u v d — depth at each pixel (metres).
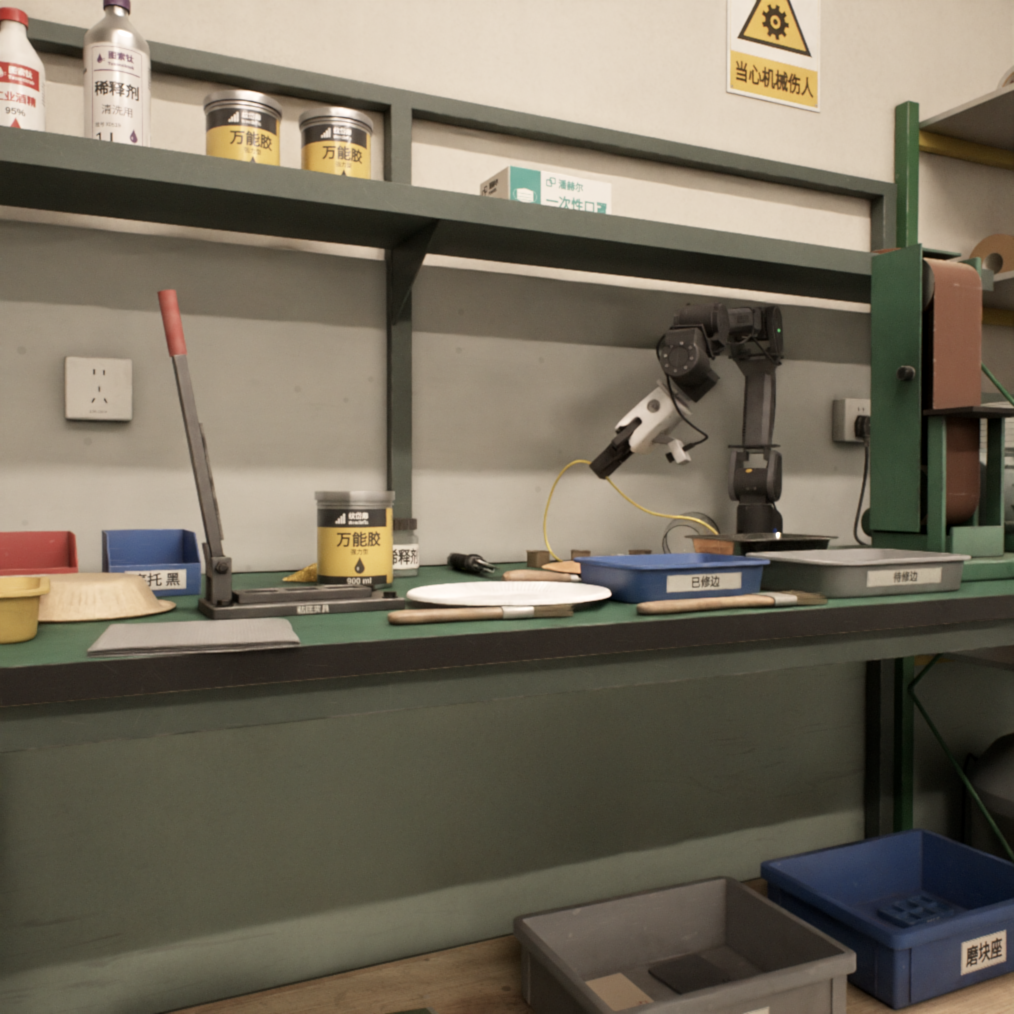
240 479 1.437
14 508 1.306
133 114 1.200
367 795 1.549
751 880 1.881
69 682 0.709
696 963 1.490
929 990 1.406
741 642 1.014
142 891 1.402
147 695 0.756
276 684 0.800
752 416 1.697
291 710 0.806
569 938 1.447
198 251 1.404
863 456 1.988
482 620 0.932
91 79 1.189
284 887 1.493
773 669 1.034
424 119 1.562
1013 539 1.470
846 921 1.443
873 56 2.001
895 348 1.422
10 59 1.150
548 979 1.328
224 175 1.176
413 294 1.551
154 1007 1.413
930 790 2.116
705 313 1.429
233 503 1.433
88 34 1.192
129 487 1.369
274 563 1.461
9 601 0.784
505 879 1.661
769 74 1.877
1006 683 2.219
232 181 1.181
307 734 1.505
